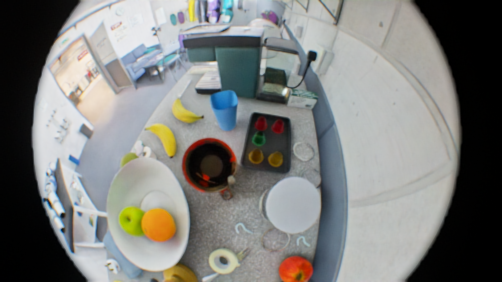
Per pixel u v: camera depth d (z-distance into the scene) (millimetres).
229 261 161
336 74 249
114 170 1067
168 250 157
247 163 294
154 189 242
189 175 199
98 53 999
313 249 179
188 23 2491
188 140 328
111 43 935
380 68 103
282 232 210
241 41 242
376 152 120
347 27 160
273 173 284
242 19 2388
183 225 197
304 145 325
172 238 181
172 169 281
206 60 299
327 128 296
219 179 262
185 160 201
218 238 202
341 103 232
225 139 332
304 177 277
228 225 219
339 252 115
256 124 347
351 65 182
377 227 73
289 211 140
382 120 112
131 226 134
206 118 371
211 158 281
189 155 210
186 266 154
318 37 337
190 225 212
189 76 515
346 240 120
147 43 2468
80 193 521
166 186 243
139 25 1795
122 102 1845
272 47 248
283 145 322
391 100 92
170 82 2065
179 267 142
